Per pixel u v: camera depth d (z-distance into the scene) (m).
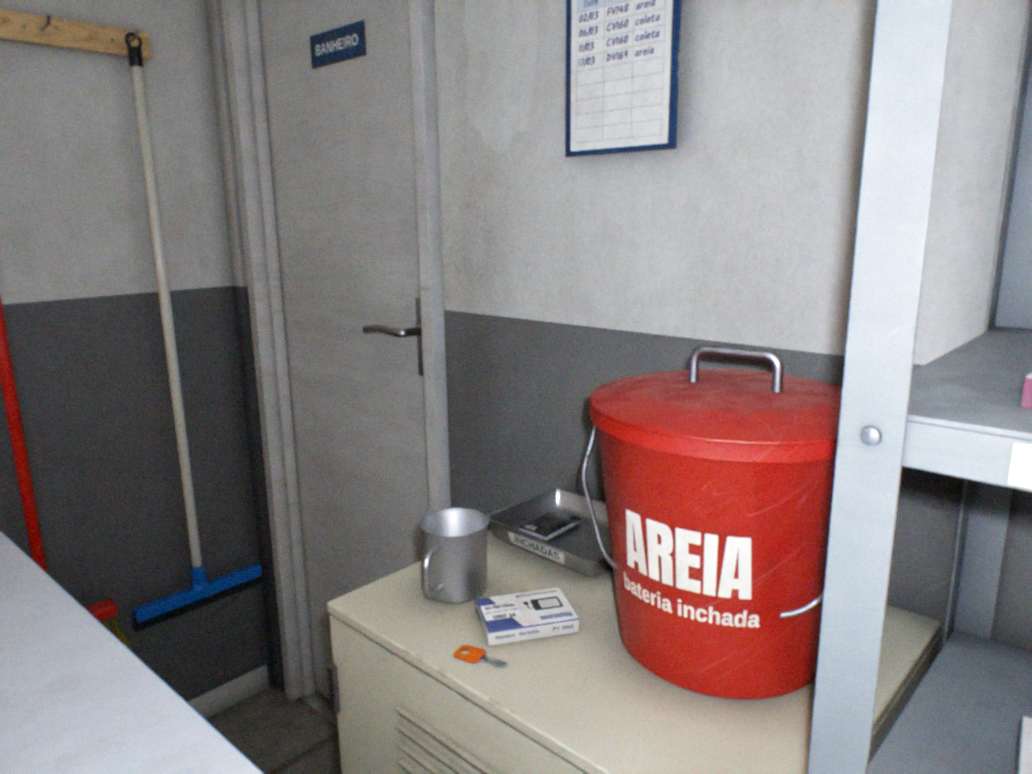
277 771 1.685
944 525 0.776
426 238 1.249
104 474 1.608
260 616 1.944
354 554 1.707
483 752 0.695
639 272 0.978
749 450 0.578
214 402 1.766
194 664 1.827
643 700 0.669
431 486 1.359
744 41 0.830
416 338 1.415
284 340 1.744
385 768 0.826
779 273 0.849
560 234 1.057
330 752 1.742
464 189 1.173
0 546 0.883
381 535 1.616
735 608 0.634
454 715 0.717
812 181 0.806
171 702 0.594
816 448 0.578
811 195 0.810
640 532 0.663
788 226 0.833
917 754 0.599
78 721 0.573
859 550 0.436
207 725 0.567
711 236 0.899
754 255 0.866
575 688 0.688
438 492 1.348
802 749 0.606
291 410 1.786
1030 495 0.718
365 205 1.452
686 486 0.614
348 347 1.577
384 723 0.810
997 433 0.380
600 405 0.685
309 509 1.815
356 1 1.364
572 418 1.102
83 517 1.589
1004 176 0.688
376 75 1.362
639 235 0.968
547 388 1.126
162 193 1.611
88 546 1.605
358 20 1.369
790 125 0.812
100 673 0.634
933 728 0.628
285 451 1.790
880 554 0.428
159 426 1.679
